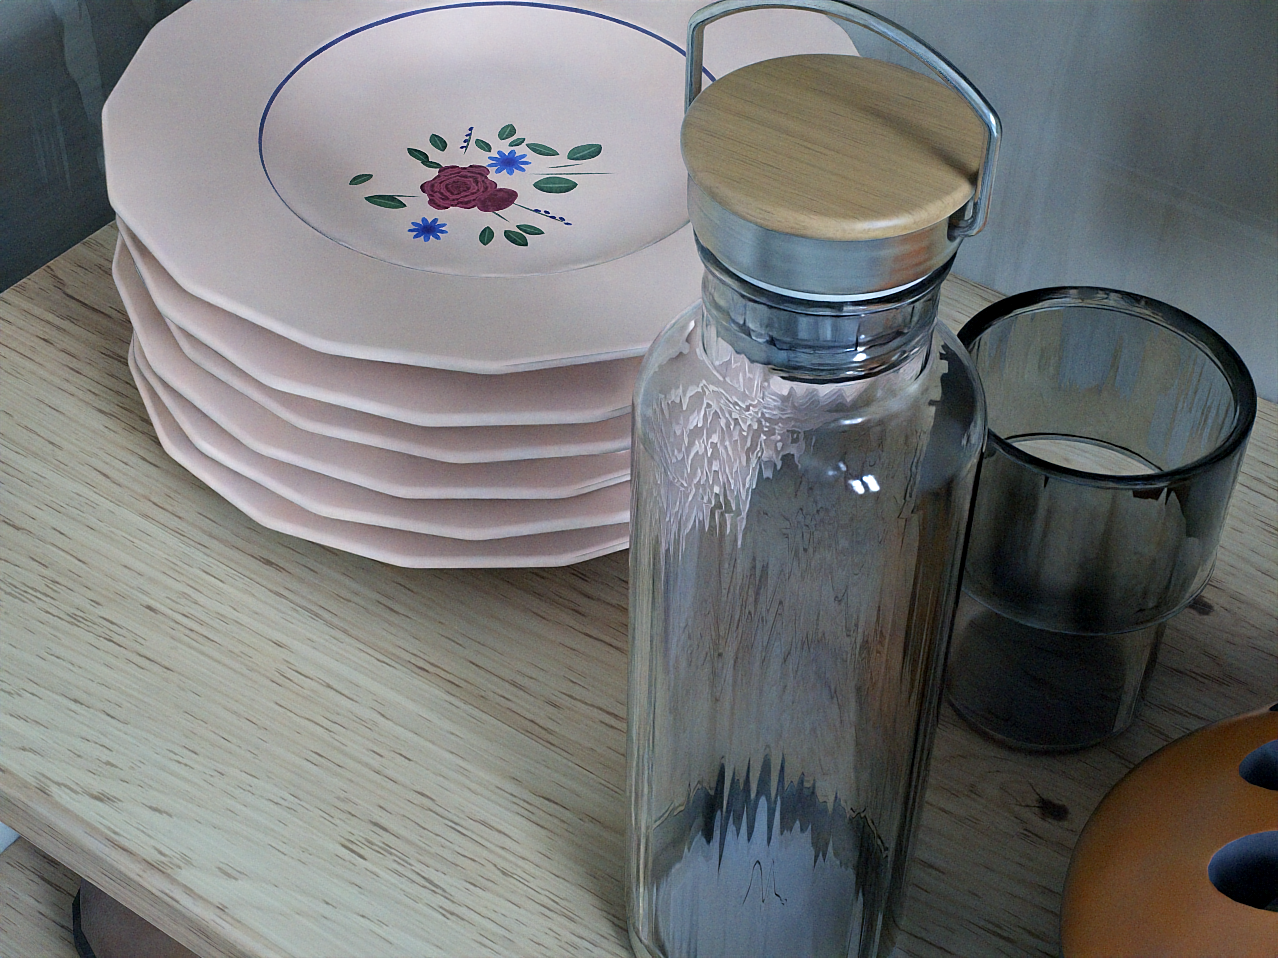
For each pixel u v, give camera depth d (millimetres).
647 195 656
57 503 680
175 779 597
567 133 679
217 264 599
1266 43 669
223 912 564
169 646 635
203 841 582
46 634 638
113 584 653
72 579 655
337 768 601
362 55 699
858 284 386
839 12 377
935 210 379
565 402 582
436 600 650
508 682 626
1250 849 460
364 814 589
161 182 627
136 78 663
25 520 674
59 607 646
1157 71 698
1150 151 717
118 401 717
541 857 579
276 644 636
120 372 728
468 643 637
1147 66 699
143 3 897
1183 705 623
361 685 624
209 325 605
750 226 384
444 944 558
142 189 623
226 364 625
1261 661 636
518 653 634
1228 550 671
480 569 660
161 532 670
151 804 591
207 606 647
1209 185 710
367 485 615
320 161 664
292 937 559
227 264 600
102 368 729
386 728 612
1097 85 714
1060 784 601
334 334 576
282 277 597
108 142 637
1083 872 494
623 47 706
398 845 581
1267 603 654
